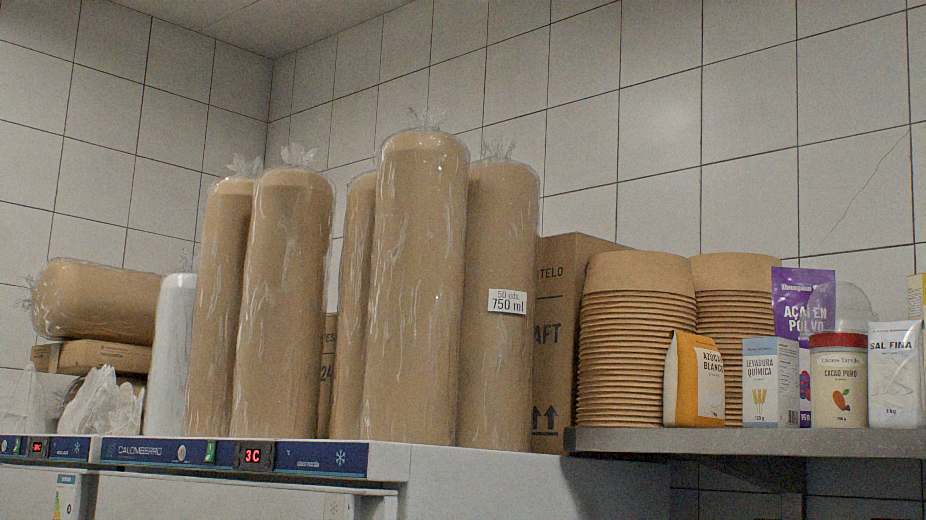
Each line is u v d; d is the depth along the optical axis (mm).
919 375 1301
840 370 1364
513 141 2416
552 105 2347
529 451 1693
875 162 1781
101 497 1913
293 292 1794
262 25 2987
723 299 1705
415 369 1553
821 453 1335
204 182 3019
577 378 1750
